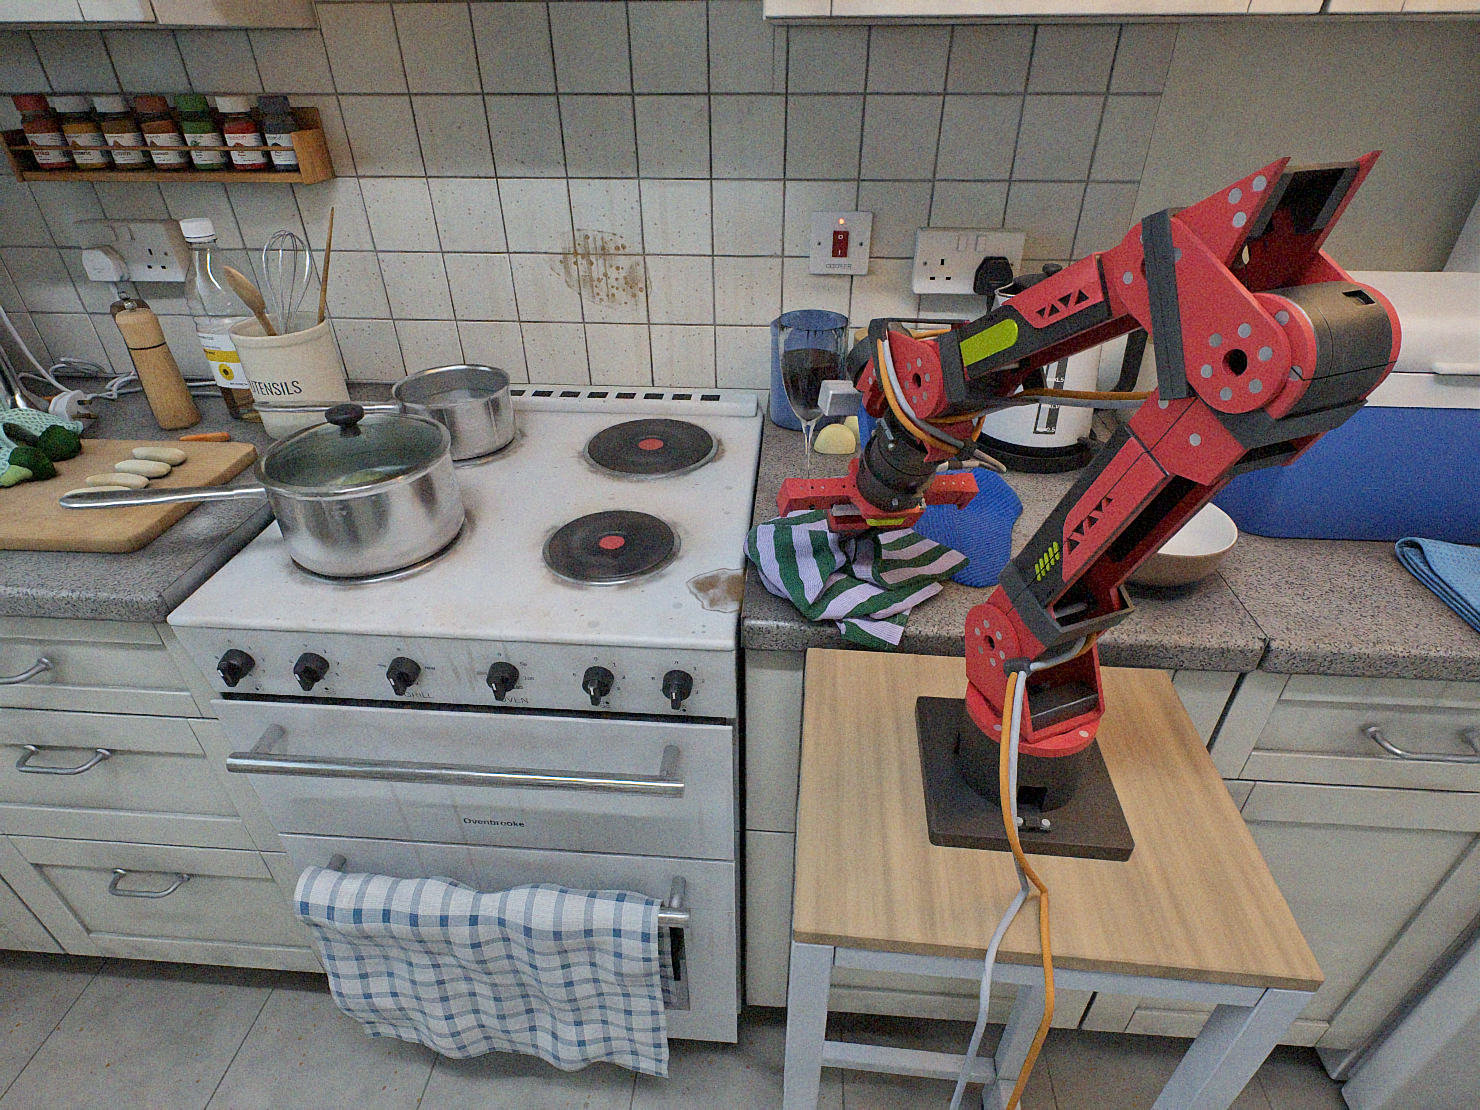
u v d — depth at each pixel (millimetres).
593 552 888
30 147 1077
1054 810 580
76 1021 1326
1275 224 370
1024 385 567
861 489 692
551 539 912
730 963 1082
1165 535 466
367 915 936
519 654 800
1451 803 853
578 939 932
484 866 1000
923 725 652
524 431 1184
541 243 1163
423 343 1263
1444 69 968
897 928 519
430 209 1149
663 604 819
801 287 1170
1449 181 1033
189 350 1300
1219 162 1041
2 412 1060
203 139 1069
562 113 1067
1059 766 551
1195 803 603
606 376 1271
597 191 1118
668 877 983
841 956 533
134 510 912
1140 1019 1137
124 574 838
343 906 936
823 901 536
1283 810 879
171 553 872
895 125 1045
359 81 1064
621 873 986
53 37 1062
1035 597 501
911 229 1115
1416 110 993
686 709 838
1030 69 1001
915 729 669
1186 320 359
